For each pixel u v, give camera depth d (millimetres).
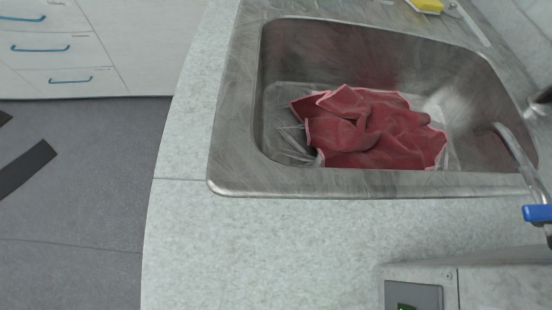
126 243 1005
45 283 870
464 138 499
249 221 242
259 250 231
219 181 252
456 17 483
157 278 208
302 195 255
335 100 503
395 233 252
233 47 335
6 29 742
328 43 447
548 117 371
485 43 452
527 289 83
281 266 227
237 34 349
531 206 139
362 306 217
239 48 336
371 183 271
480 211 273
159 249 220
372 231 251
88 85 1093
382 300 201
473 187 283
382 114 510
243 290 214
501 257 126
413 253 244
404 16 451
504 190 286
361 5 447
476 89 461
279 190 255
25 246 921
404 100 537
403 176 279
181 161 260
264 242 235
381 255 241
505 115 395
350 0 451
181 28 826
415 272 165
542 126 357
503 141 219
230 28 360
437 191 274
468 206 275
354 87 565
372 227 252
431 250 247
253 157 268
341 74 528
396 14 450
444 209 269
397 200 268
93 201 1061
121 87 1138
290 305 212
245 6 387
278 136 491
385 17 436
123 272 948
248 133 280
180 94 296
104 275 928
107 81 1082
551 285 75
